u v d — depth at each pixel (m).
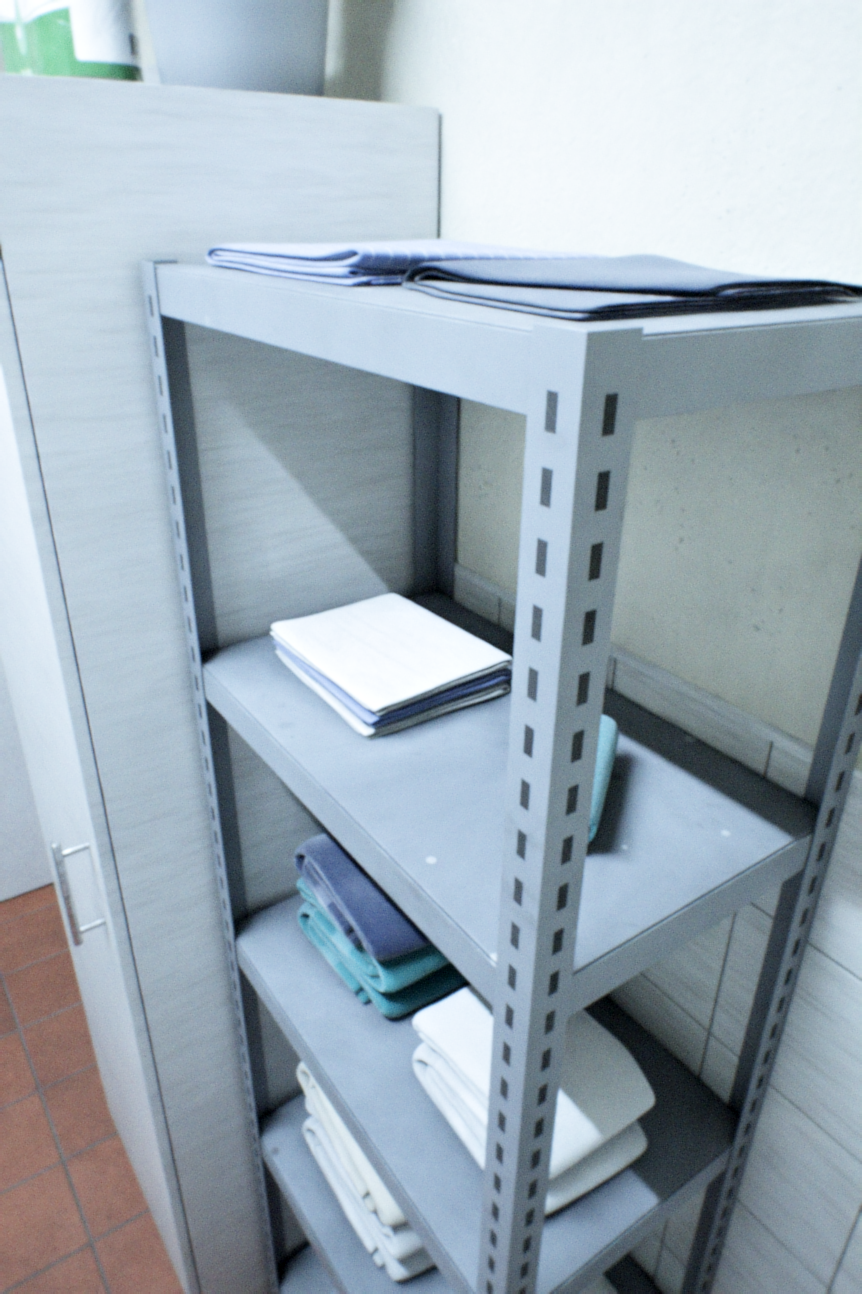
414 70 1.008
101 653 0.990
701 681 0.881
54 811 1.344
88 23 0.950
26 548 0.957
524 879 0.557
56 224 0.808
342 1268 1.221
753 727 0.834
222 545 1.027
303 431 1.032
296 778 0.853
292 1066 1.446
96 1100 2.019
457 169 0.990
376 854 0.742
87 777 1.038
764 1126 0.957
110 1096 1.792
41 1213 1.787
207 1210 1.458
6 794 2.467
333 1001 1.114
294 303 0.623
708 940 0.958
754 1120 0.952
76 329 0.851
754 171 0.701
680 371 0.449
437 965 1.080
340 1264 1.226
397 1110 0.979
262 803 1.204
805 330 0.495
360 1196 1.170
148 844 1.121
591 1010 1.106
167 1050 1.272
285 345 0.650
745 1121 0.936
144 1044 1.244
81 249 0.828
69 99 0.778
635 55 0.763
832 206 0.657
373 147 0.954
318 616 1.047
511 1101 0.647
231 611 1.066
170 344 0.896
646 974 1.061
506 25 0.876
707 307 0.514
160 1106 1.307
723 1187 0.978
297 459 1.041
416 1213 0.882
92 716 1.012
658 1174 0.917
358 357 0.570
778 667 0.801
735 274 0.651
